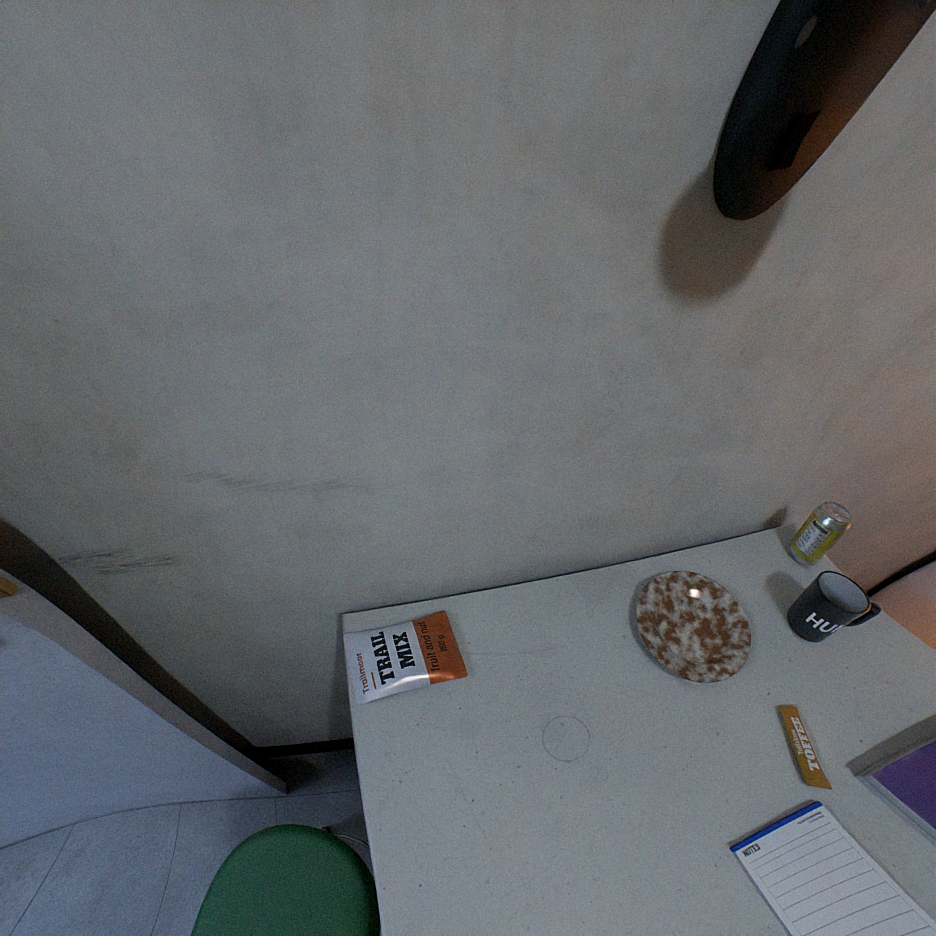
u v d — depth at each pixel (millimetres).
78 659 432
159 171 245
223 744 785
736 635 582
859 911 372
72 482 398
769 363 477
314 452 457
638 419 512
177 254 280
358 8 219
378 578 633
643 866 397
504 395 454
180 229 268
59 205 249
